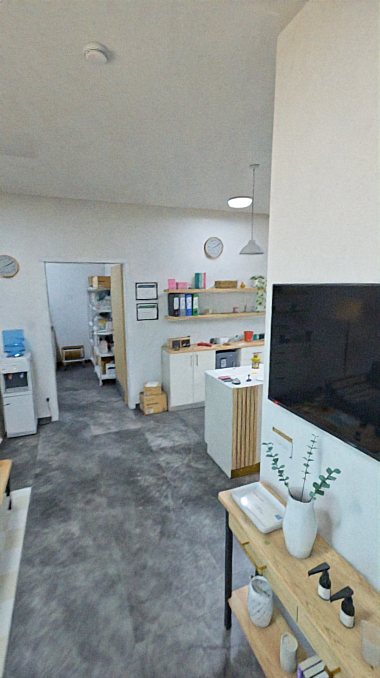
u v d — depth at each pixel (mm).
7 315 3883
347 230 1118
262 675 1515
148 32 1352
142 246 4335
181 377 4435
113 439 3747
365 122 1031
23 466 3223
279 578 1157
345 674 942
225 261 4822
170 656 1590
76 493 2799
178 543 2256
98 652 1612
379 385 978
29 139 2331
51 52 1465
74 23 1306
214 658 1581
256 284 4877
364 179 1046
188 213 4493
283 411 1522
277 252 1479
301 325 1276
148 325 4546
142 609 1812
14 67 1566
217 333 4973
